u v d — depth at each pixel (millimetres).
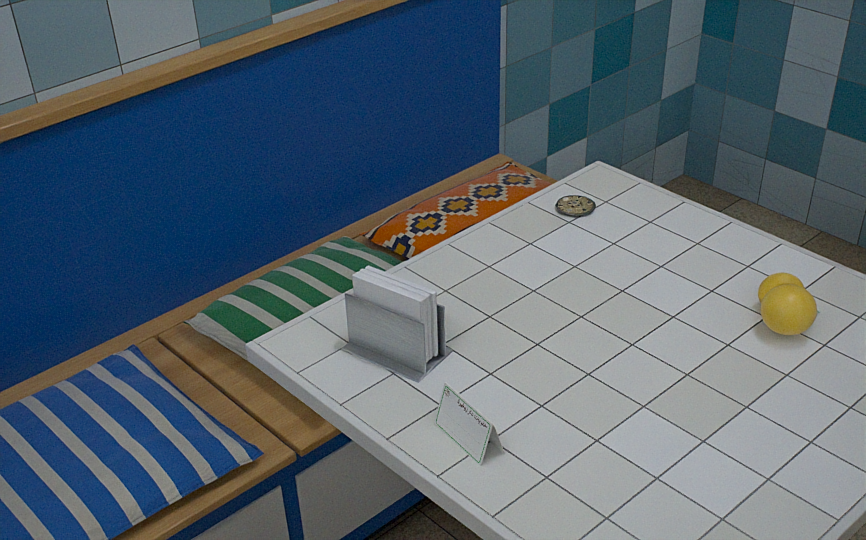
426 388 1333
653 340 1398
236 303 1910
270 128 2009
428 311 1321
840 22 2618
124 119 1789
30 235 1764
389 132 2228
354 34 2048
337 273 1961
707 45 2931
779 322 1356
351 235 2231
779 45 2768
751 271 1519
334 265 1983
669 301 1467
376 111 2176
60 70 1709
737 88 2920
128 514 1567
